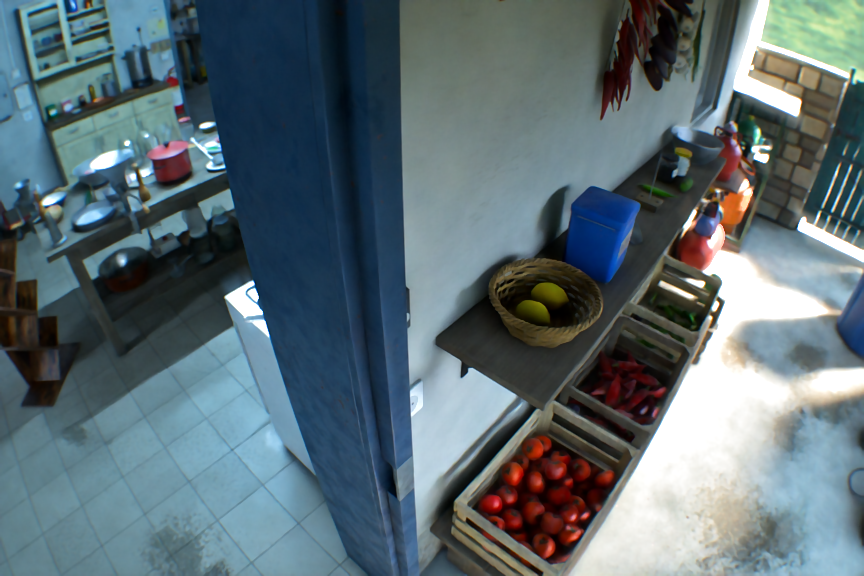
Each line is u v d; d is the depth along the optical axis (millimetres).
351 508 1169
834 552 1502
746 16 2350
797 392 2250
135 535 1604
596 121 1051
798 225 3696
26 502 1606
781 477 1848
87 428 1985
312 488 1868
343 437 893
